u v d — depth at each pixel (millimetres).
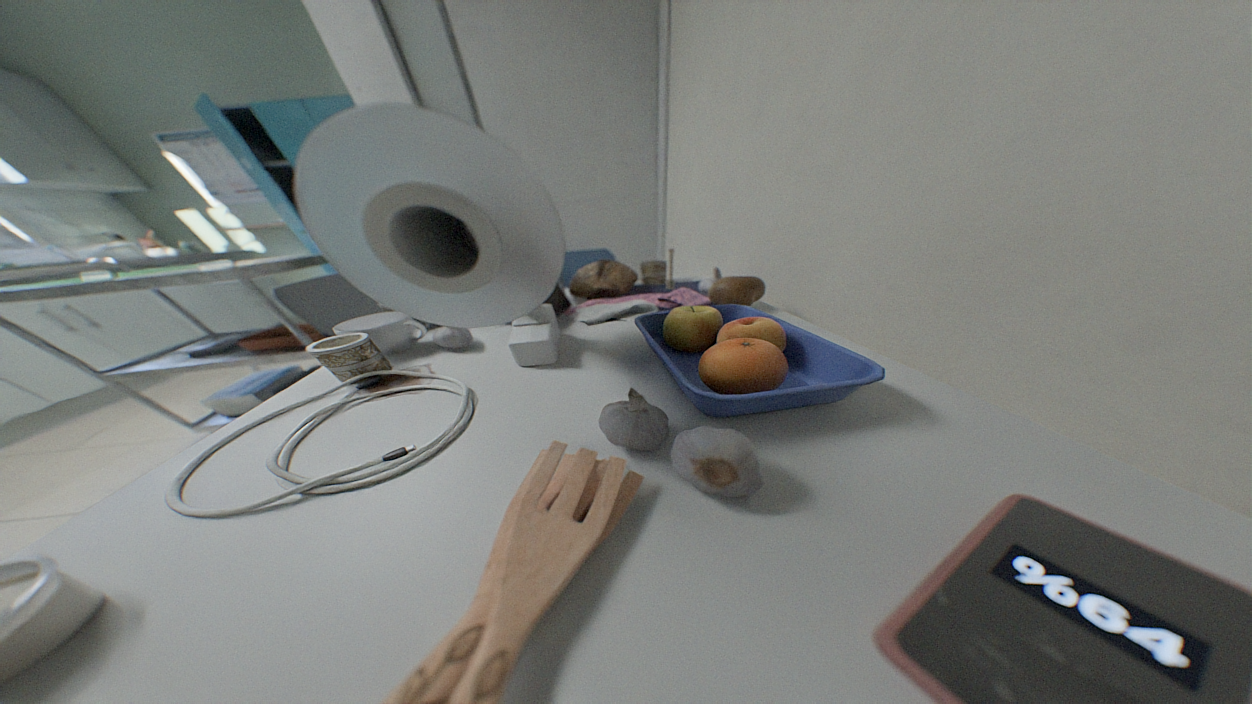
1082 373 224
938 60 274
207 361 1077
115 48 1778
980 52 247
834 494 190
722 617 138
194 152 2113
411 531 191
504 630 125
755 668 122
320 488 223
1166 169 179
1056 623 121
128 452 1323
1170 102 175
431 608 151
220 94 1941
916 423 241
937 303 308
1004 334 262
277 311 927
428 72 902
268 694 127
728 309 425
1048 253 230
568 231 1230
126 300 1848
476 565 168
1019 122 233
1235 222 163
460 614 148
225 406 1239
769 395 222
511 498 207
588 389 328
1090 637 117
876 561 154
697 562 160
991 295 266
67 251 1673
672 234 1102
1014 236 246
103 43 1761
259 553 186
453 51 863
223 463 266
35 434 1512
